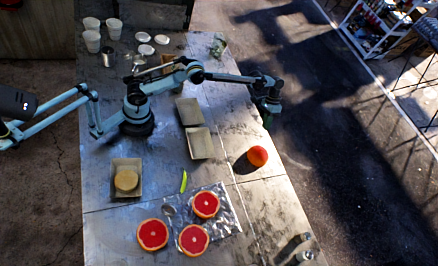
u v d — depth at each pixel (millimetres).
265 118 1149
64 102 2149
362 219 2362
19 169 1768
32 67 2247
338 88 3426
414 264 2256
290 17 4153
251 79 956
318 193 2381
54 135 1969
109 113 1159
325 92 3291
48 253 1557
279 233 1075
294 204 1174
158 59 1440
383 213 2472
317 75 3453
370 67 4000
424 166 3041
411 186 2790
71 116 2097
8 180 1712
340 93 3375
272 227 1081
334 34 4269
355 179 2611
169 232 953
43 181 1769
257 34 3588
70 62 2395
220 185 1119
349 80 3614
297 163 2508
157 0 1457
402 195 2676
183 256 922
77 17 1439
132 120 1057
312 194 2356
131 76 994
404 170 2900
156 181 1047
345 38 4305
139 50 1426
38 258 1530
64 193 1766
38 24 2023
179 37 1600
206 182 1108
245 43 3383
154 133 1168
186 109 1297
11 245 1528
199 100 1358
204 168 1143
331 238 2163
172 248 926
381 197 2577
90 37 1309
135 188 1005
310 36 3995
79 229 1673
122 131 1119
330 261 2047
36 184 1747
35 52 2217
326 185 2460
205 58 1561
